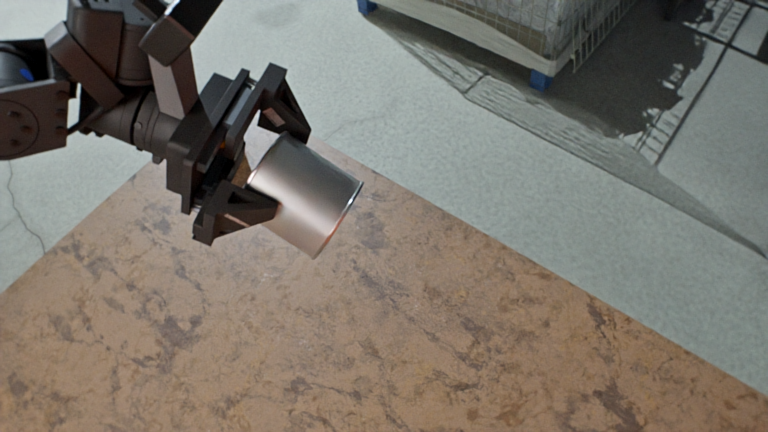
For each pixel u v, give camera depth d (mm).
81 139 2191
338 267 698
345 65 2287
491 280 668
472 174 1888
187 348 649
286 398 604
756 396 549
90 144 2166
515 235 1730
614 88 2077
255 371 626
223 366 632
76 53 335
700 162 1831
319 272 696
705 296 1541
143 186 810
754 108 1960
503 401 581
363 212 745
